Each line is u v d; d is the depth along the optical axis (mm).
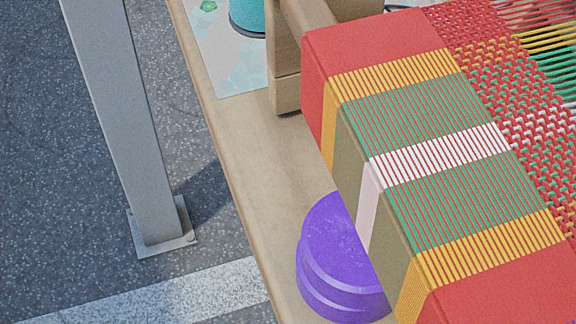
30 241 1366
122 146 1089
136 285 1313
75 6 841
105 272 1328
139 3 1772
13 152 1496
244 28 639
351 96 390
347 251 452
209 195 1431
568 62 408
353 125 378
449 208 347
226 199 1426
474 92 392
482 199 350
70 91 1598
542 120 381
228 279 1321
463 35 419
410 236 338
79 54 907
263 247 520
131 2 1775
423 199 351
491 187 354
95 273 1327
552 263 328
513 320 312
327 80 401
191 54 636
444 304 317
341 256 450
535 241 336
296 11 441
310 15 436
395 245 354
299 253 485
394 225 347
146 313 1279
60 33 1713
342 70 401
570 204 349
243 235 1377
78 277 1321
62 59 1659
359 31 420
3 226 1386
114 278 1321
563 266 327
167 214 1285
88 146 1505
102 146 1505
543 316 312
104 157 1487
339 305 462
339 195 477
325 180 553
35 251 1353
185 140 1513
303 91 456
